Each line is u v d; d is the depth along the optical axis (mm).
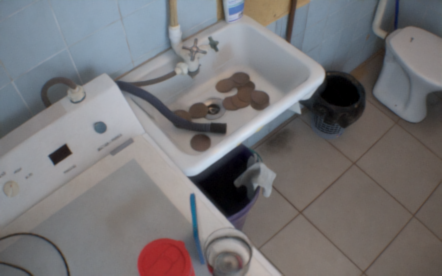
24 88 827
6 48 726
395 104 2045
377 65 2269
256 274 691
